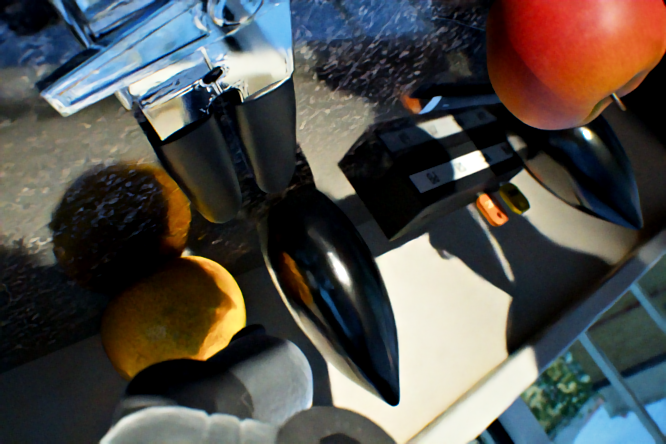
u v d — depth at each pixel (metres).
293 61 0.192
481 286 0.533
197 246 0.311
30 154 0.168
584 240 0.661
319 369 0.404
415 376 0.442
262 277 0.421
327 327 0.305
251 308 0.403
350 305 0.302
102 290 0.287
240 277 0.412
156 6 0.129
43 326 0.282
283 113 0.217
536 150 0.412
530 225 0.624
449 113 0.367
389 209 0.414
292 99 0.214
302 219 0.312
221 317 0.275
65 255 0.233
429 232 0.537
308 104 0.243
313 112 0.252
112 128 0.180
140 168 0.209
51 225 0.208
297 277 0.308
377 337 0.305
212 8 0.136
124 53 0.134
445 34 0.262
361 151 0.332
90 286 0.274
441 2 0.234
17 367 0.314
